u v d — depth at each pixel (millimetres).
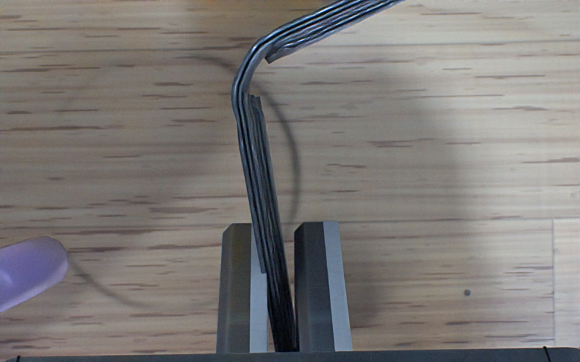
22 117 305
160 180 305
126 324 306
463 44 303
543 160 303
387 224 304
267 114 304
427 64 303
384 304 305
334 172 304
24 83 305
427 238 304
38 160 305
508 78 303
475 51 303
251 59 240
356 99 303
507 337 304
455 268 304
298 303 235
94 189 305
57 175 305
